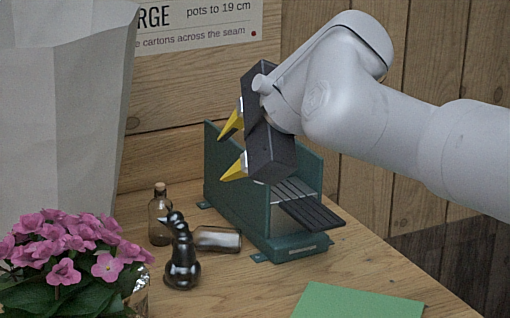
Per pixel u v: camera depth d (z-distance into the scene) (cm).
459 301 142.0
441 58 199.6
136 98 168.0
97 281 107.9
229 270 148.4
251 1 171.5
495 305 237.0
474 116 75.7
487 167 71.9
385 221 209.4
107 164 135.3
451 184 76.2
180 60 169.3
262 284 145.0
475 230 223.4
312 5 180.1
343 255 153.5
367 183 202.9
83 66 123.8
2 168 128.2
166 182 174.6
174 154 173.2
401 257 153.3
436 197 213.8
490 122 74.0
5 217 132.5
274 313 137.9
